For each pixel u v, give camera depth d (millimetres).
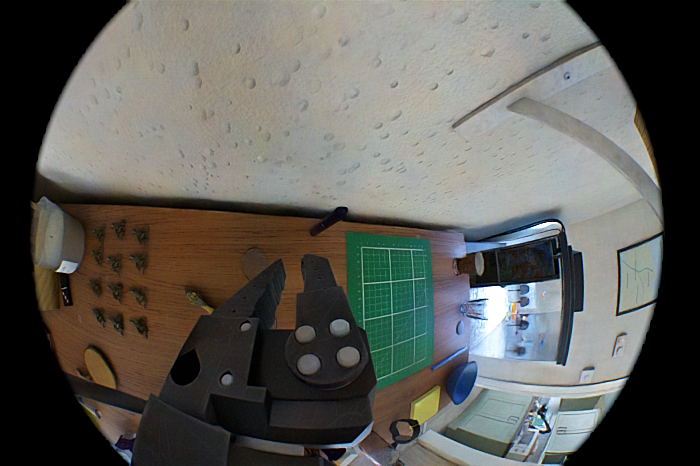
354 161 146
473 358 918
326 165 150
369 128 108
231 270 175
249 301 73
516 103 63
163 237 142
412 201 240
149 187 129
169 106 59
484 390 1656
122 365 68
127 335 89
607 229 281
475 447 778
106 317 75
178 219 155
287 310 193
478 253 327
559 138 79
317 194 206
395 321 255
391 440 198
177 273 144
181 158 106
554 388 329
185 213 160
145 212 133
